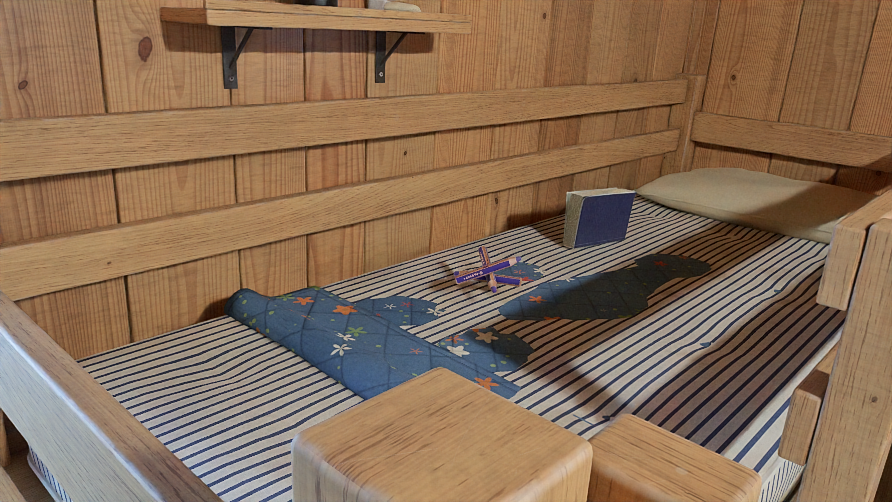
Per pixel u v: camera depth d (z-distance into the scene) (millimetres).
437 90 1349
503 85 1492
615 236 1455
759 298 1191
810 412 578
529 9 1490
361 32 1170
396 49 1239
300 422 762
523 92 1476
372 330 974
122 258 917
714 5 2040
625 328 1046
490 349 958
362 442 204
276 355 898
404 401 227
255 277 1141
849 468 565
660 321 1078
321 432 208
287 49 1072
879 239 516
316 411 781
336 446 202
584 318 1078
